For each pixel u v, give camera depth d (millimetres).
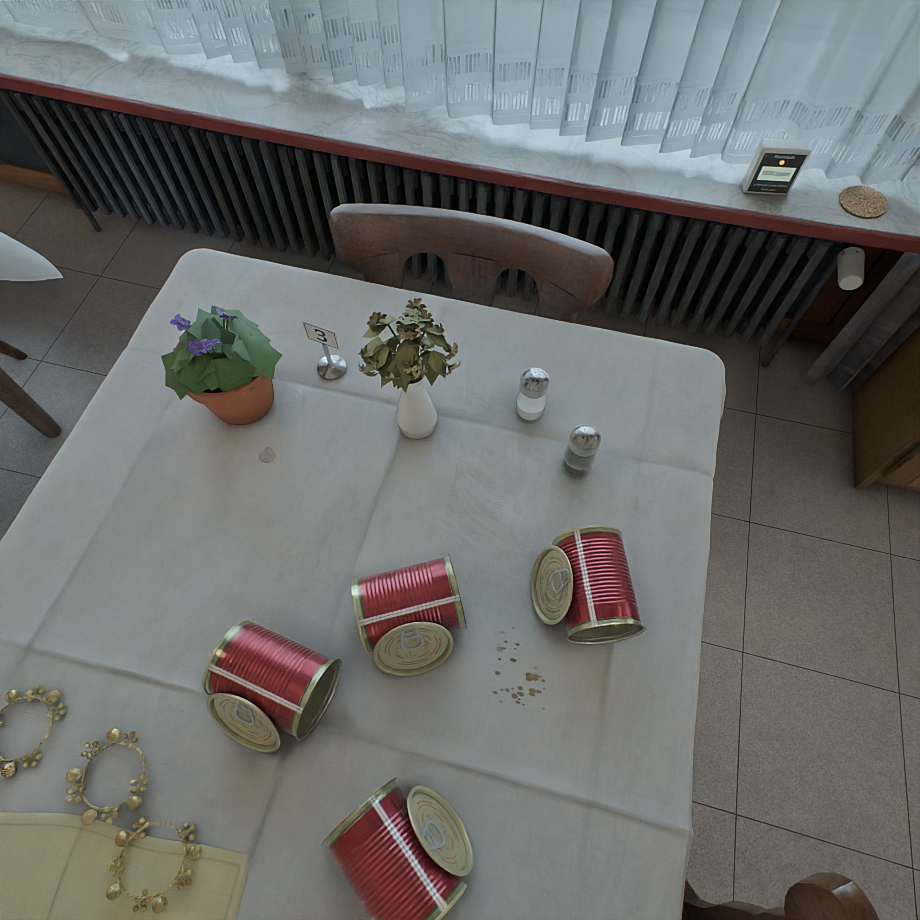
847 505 1698
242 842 695
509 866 686
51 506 874
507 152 1434
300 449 915
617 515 869
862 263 1435
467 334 1011
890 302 1566
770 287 1585
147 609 809
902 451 1543
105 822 705
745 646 1530
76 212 2181
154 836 699
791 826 1363
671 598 817
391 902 602
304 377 972
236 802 712
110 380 967
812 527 1669
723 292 1653
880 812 1378
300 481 891
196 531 857
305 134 1457
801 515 1684
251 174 1741
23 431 1793
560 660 781
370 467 901
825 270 1577
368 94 1524
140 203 1887
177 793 717
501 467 902
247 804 711
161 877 681
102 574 830
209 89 1527
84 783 722
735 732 1444
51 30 1620
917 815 1376
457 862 650
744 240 1591
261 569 833
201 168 1742
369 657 782
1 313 1982
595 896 674
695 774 1405
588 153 1433
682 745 740
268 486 887
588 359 989
